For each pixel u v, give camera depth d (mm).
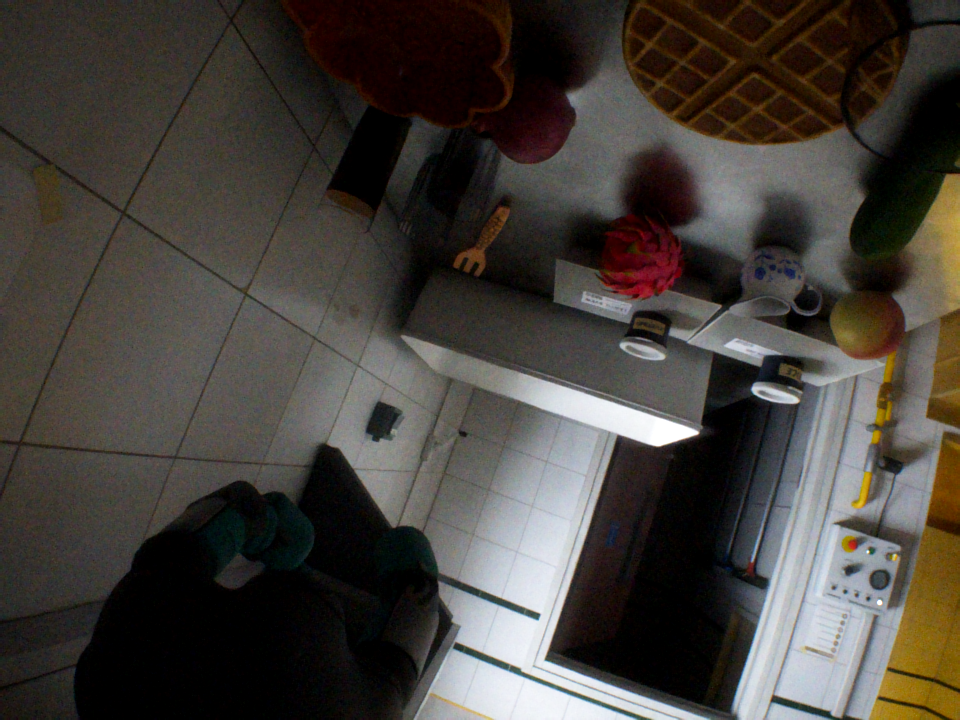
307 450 893
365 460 1210
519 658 2109
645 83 374
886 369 2130
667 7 308
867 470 2039
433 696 2112
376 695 150
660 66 354
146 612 135
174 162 438
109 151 373
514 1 387
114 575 515
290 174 606
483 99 442
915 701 3471
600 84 442
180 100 420
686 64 342
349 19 449
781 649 1979
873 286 569
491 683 2099
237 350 617
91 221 379
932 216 425
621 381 945
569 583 2149
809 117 343
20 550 392
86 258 385
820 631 1981
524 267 909
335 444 1004
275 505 218
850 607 1987
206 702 124
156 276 462
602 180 581
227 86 465
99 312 413
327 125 644
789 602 2022
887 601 1906
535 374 966
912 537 2011
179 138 434
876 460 2036
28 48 284
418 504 1986
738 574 3153
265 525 204
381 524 895
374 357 1056
